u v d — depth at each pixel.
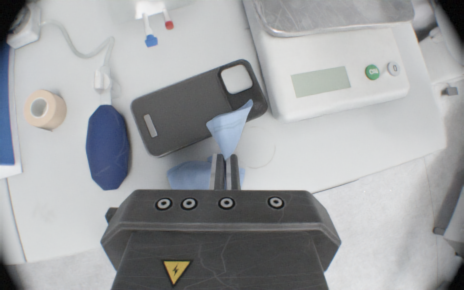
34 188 0.264
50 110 0.249
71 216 0.268
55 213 0.266
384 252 1.279
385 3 0.287
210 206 0.104
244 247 0.089
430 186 1.351
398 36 0.345
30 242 0.258
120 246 0.100
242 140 0.301
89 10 0.287
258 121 0.305
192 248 0.087
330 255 0.108
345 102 0.281
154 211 0.100
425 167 1.354
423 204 1.335
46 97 0.250
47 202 0.265
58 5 0.281
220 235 0.093
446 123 1.403
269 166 0.303
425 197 1.340
